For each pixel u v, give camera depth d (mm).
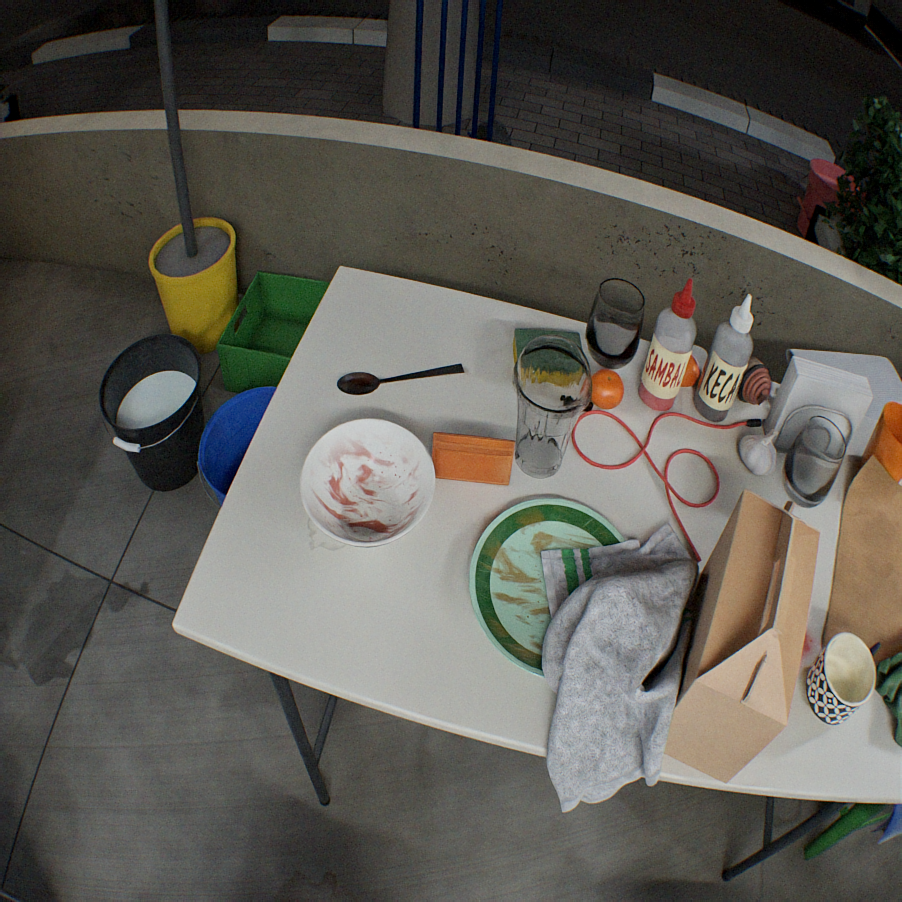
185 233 1840
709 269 1711
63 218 2131
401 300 1061
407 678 719
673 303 859
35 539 1605
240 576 772
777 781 657
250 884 1198
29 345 2035
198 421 1682
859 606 789
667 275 1766
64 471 1743
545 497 865
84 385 1936
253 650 722
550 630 723
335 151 1763
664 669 671
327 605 761
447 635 751
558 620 723
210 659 1482
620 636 662
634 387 987
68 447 1793
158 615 1529
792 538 606
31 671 1389
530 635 750
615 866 1270
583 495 871
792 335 1757
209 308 1925
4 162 1982
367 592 775
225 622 737
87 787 1255
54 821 1188
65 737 1312
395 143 1736
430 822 1317
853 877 1204
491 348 1011
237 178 1887
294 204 1913
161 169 1911
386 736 1420
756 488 895
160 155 1874
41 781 1236
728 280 1714
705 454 924
